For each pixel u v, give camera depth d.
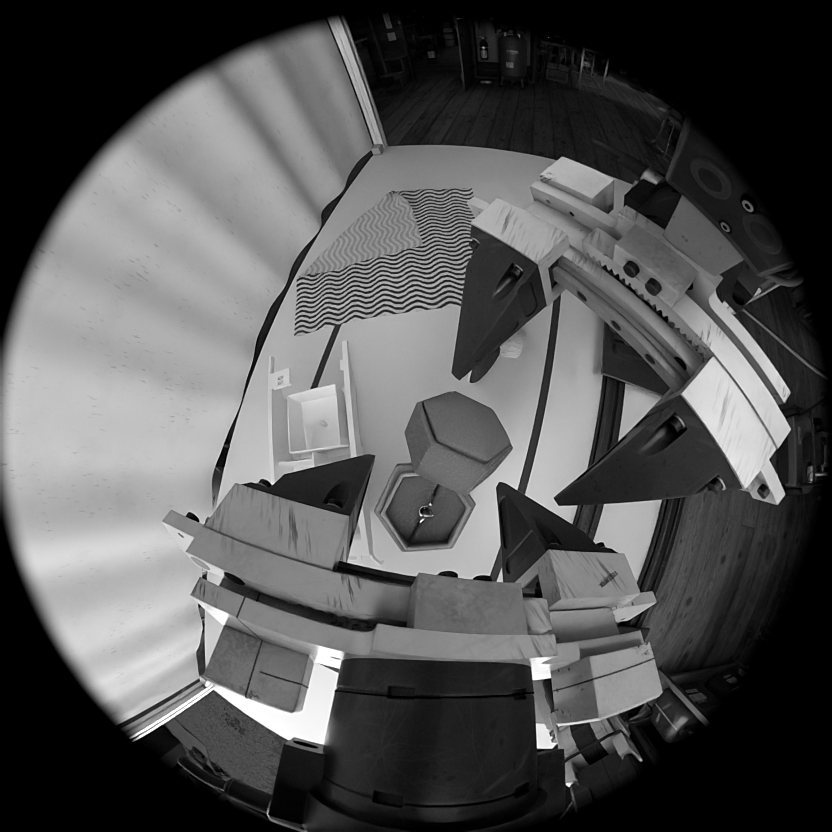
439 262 0.464
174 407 0.354
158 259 0.251
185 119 0.147
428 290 0.459
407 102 1.803
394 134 1.663
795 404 0.733
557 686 0.055
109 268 0.183
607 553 0.088
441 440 0.116
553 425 0.390
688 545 0.883
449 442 0.116
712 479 0.059
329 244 0.524
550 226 0.088
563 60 1.558
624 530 0.343
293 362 0.488
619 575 0.079
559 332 0.408
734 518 0.822
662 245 0.056
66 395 0.170
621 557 0.087
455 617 0.053
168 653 0.339
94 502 0.230
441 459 0.119
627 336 0.089
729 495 0.854
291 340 0.497
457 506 0.135
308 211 0.480
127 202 0.159
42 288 0.098
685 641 0.767
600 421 0.365
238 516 0.072
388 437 0.433
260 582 0.058
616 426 0.343
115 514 0.264
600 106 1.397
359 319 0.474
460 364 0.130
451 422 0.120
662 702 0.599
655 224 0.057
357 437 0.402
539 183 0.089
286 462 0.402
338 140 0.462
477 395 0.418
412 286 0.466
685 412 0.064
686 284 0.053
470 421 0.122
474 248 0.112
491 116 1.537
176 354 0.335
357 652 0.050
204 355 0.390
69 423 0.182
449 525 0.134
